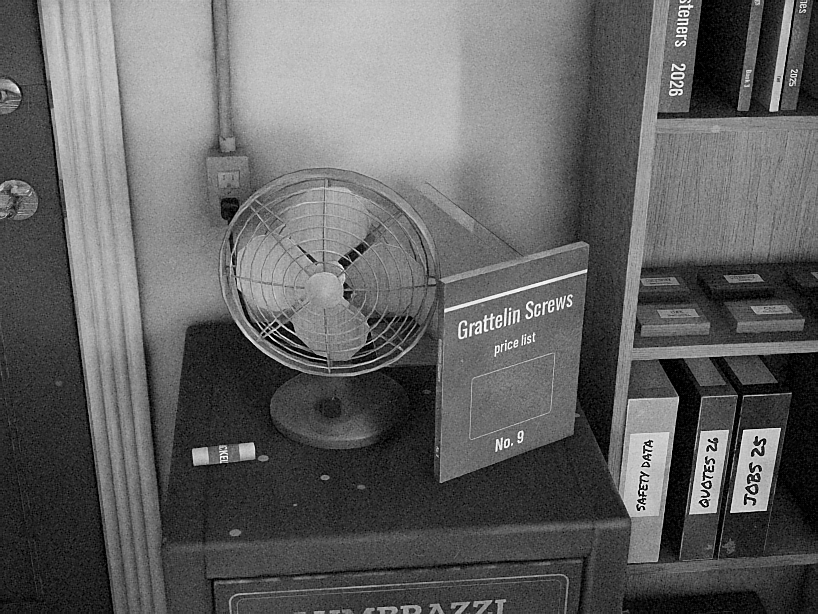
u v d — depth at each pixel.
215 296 1.923
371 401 1.628
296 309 1.546
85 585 2.153
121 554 2.109
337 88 1.793
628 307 1.665
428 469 1.555
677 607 2.217
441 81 1.805
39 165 1.802
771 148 1.868
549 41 1.795
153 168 1.818
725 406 1.763
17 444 2.014
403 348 1.550
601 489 1.520
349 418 1.593
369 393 1.639
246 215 1.817
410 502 1.492
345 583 1.463
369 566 1.453
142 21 1.720
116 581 2.129
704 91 1.660
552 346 1.540
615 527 1.467
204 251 1.887
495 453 1.561
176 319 1.934
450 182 1.879
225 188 1.795
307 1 1.731
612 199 1.696
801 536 1.943
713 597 2.242
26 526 2.089
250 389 1.727
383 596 1.478
